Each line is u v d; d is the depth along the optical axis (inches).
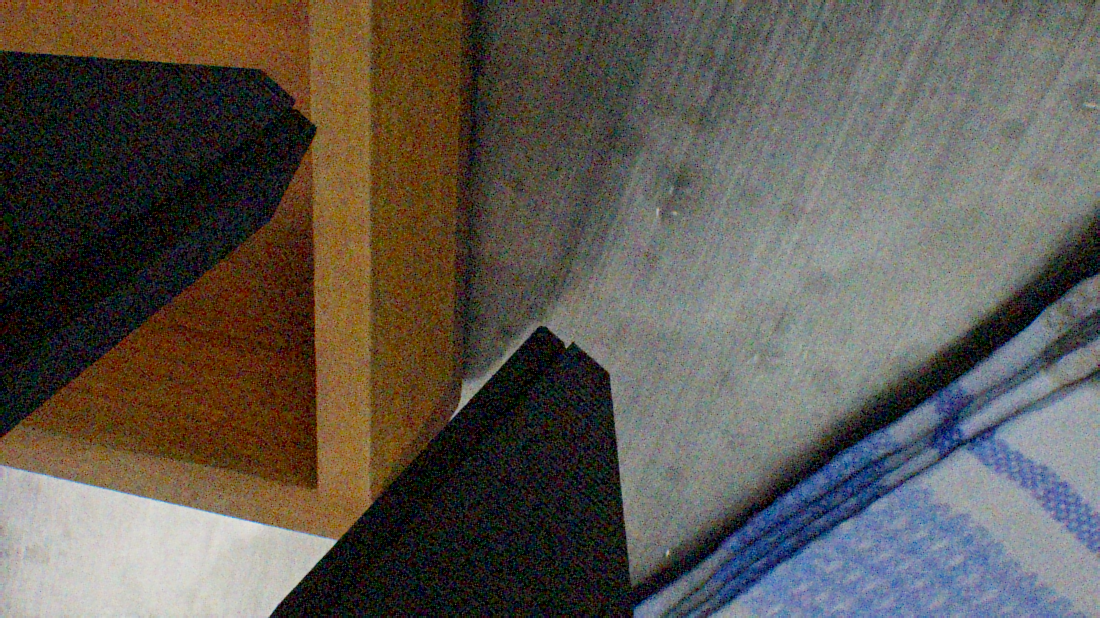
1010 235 10.96
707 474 12.51
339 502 10.94
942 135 10.78
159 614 14.83
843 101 10.85
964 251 11.11
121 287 3.26
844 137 10.97
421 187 10.70
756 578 11.84
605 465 3.47
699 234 11.59
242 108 3.57
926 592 11.52
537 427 3.44
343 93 9.50
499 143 11.69
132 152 3.36
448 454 3.34
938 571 11.41
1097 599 11.45
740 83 10.99
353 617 2.97
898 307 11.43
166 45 11.58
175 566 14.50
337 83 9.48
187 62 11.60
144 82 3.48
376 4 9.28
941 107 10.69
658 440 12.49
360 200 9.80
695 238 11.62
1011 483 10.99
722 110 11.12
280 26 11.27
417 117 10.36
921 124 10.78
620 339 12.17
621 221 11.71
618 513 3.41
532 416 3.45
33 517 14.70
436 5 10.33
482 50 11.40
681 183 11.45
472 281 12.29
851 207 11.18
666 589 12.71
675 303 11.90
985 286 11.18
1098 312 10.55
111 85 3.43
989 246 11.04
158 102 3.47
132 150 3.36
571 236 11.88
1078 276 10.97
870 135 10.91
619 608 3.27
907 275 11.30
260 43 11.37
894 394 11.75
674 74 11.09
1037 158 10.67
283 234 12.06
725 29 10.85
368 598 3.01
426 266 11.13
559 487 3.37
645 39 11.03
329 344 10.36
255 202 3.67
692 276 11.76
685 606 12.53
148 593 14.75
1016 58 10.41
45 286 3.13
